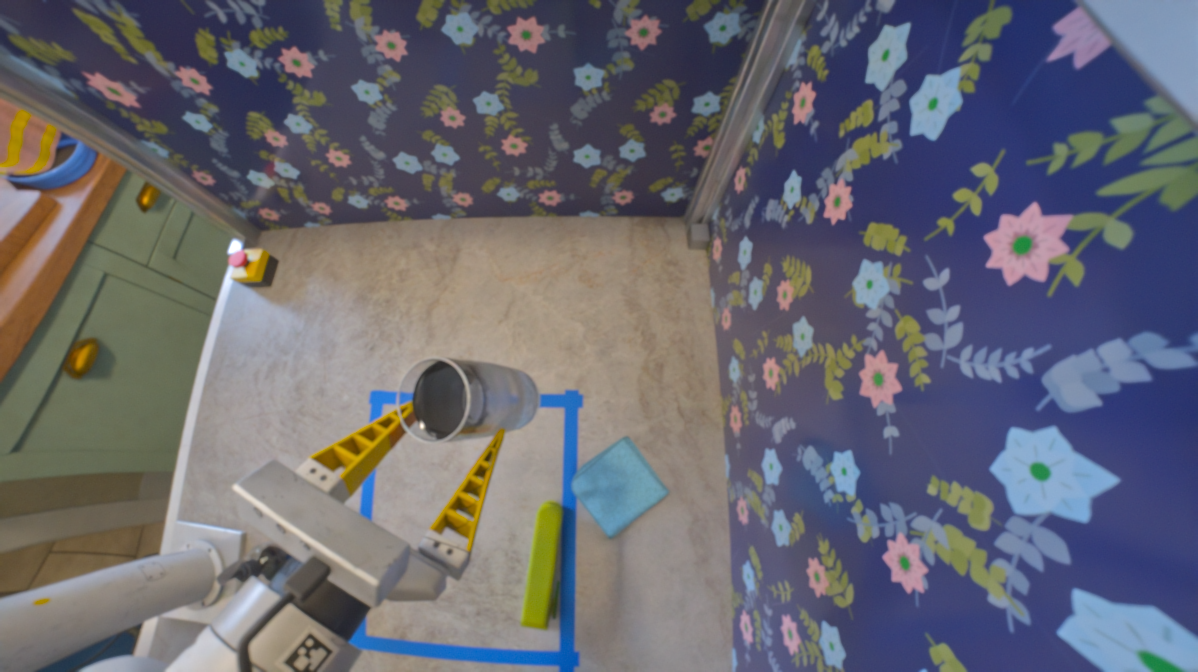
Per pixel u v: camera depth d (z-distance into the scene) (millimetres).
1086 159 130
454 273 720
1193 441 108
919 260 229
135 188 813
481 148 574
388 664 522
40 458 660
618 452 615
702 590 555
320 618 161
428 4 352
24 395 640
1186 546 110
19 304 627
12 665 331
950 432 204
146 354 877
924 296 226
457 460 618
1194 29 93
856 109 279
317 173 604
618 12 369
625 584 560
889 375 260
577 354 669
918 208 226
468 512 254
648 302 697
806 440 375
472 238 742
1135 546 118
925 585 210
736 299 575
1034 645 145
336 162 583
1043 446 148
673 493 599
